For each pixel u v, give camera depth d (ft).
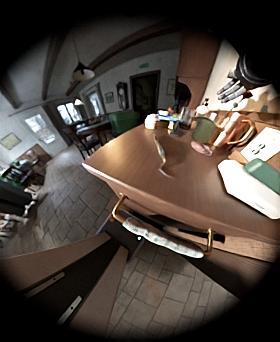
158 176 0.257
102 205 2.679
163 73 2.399
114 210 0.511
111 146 0.452
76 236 1.786
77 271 0.250
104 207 2.624
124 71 2.989
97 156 0.384
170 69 1.976
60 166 5.083
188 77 0.777
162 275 0.970
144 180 0.250
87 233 1.920
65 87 3.281
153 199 0.211
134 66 2.479
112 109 7.049
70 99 5.386
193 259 0.376
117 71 3.061
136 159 0.332
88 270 0.318
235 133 0.253
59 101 4.405
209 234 0.295
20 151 2.955
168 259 1.274
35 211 2.170
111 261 0.599
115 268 0.505
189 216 0.179
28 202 2.022
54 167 5.179
